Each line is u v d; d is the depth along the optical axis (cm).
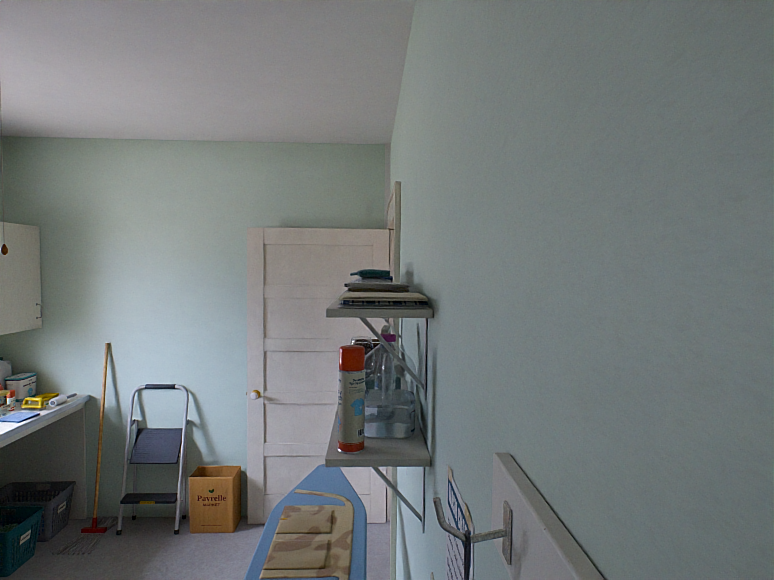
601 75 29.6
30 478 336.9
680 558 21.7
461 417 72.6
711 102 20.0
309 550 156.4
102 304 335.3
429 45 117.3
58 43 189.2
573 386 33.1
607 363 28.5
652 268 24.0
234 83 228.4
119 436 340.1
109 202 332.1
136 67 211.3
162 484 342.9
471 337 66.1
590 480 30.5
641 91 25.2
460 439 73.2
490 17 57.3
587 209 31.3
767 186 17.1
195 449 342.5
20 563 284.8
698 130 20.8
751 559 17.7
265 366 330.3
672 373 22.4
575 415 32.8
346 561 151.2
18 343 334.4
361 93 239.5
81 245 332.8
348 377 107.2
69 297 334.2
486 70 59.0
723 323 19.2
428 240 115.4
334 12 163.9
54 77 223.7
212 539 316.0
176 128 304.2
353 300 107.0
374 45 187.8
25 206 330.2
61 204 331.0
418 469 132.7
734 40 18.8
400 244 219.3
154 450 330.6
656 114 23.8
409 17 166.6
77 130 311.4
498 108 53.3
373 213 339.2
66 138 329.0
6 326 299.6
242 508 345.8
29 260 319.3
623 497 26.5
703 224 20.4
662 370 23.1
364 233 327.4
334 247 328.1
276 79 223.0
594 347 30.1
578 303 32.5
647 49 24.7
